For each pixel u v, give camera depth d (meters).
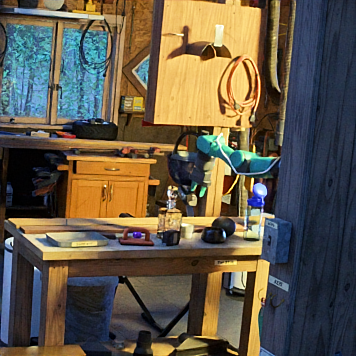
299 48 2.397
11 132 7.891
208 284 4.787
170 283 6.781
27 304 4.360
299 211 2.388
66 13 7.263
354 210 2.466
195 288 4.971
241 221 4.772
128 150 6.938
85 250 3.905
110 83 8.281
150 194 7.117
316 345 2.490
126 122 8.353
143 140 8.459
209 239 4.254
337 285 2.486
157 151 7.078
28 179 8.033
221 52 4.654
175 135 8.595
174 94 4.657
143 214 7.016
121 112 8.290
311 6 2.348
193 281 4.993
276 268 2.482
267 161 3.817
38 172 6.945
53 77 8.034
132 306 6.109
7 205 7.615
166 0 4.548
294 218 2.408
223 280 7.004
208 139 4.096
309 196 2.392
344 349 2.537
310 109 2.349
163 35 4.574
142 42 8.286
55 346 3.893
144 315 5.842
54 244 3.952
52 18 7.835
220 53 4.667
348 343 2.540
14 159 7.945
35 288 5.019
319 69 2.339
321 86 2.350
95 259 3.965
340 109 2.389
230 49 4.754
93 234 4.145
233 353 4.582
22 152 7.967
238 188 5.122
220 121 4.801
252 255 4.319
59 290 3.910
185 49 4.641
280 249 2.412
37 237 4.064
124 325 5.686
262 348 2.534
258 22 4.800
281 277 2.459
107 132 7.804
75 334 4.713
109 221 4.468
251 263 4.324
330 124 2.383
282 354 2.446
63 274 3.906
